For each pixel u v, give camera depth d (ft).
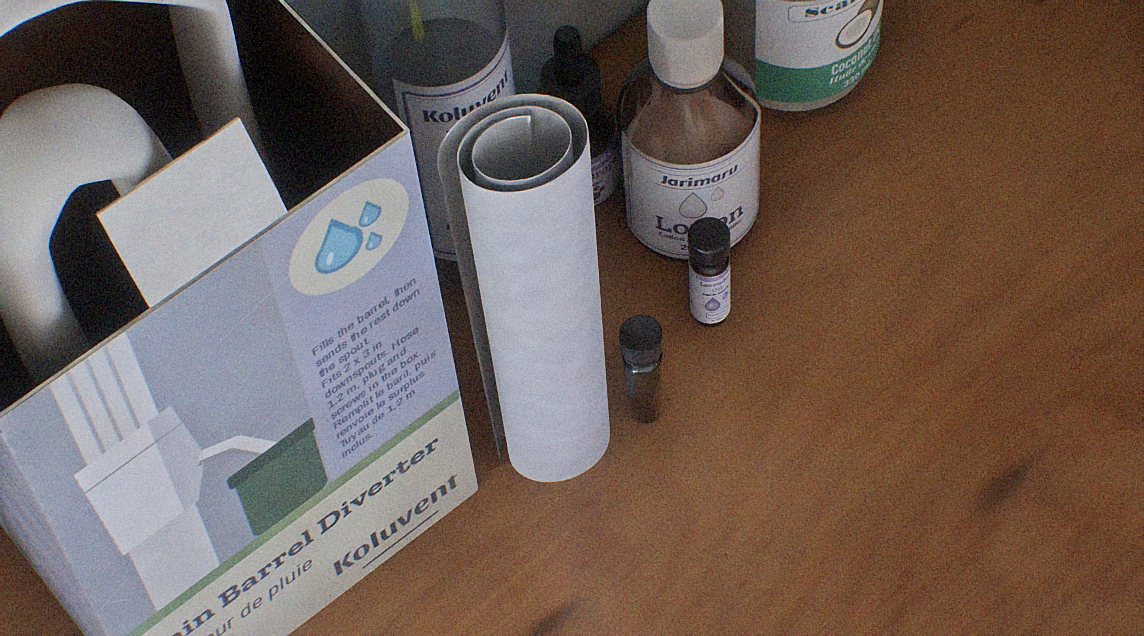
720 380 3.126
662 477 3.059
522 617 2.973
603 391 2.971
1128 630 2.911
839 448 3.064
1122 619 2.919
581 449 3.019
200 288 2.356
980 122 3.308
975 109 3.319
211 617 2.816
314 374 2.608
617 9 3.416
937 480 3.032
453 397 2.853
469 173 2.612
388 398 2.751
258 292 2.430
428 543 3.033
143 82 2.725
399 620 2.981
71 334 2.394
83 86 2.294
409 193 2.494
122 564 2.603
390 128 2.451
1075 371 3.099
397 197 2.484
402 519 2.975
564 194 2.557
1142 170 3.250
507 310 2.724
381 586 3.007
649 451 3.080
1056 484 3.018
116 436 2.431
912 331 3.145
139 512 2.556
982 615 2.934
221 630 2.853
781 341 3.150
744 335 3.158
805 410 3.095
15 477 2.456
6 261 2.259
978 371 3.108
